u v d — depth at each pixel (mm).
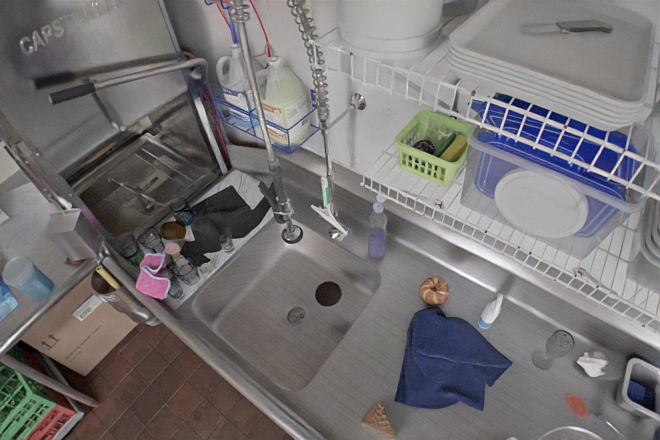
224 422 1853
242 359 1200
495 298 1311
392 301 1316
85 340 1903
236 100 1320
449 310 1288
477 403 1077
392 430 999
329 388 1138
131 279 1326
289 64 1274
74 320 1792
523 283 1210
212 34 1412
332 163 1496
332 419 1081
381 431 1009
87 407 1885
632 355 1107
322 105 1030
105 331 2003
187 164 1801
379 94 1128
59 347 1769
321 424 1073
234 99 1322
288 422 1018
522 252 1200
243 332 1484
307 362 1403
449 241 1298
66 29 926
